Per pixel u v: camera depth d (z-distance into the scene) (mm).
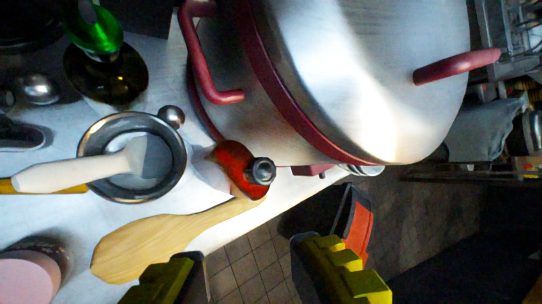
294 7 154
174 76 388
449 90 242
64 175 192
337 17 157
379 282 62
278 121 230
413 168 2413
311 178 540
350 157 225
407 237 2273
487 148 1554
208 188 408
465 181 1791
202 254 85
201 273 81
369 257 1937
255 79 209
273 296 1414
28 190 168
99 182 262
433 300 1744
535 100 2075
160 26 348
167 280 71
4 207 275
